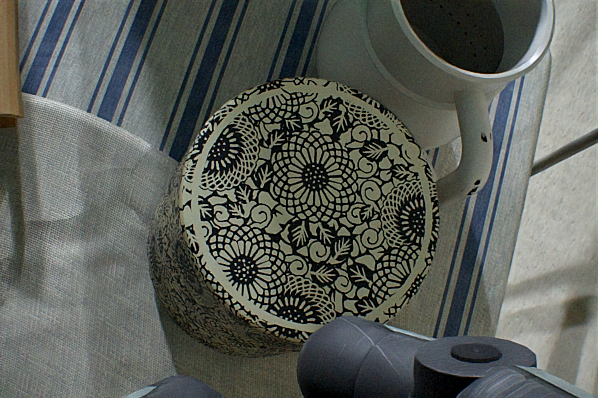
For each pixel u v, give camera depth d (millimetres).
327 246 253
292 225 251
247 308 242
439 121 304
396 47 275
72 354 303
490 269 356
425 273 260
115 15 337
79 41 331
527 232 574
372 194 260
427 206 265
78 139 322
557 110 590
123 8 338
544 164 492
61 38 329
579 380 450
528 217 580
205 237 243
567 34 613
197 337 308
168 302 302
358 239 256
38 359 300
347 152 261
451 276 351
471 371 110
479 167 273
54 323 304
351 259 254
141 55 336
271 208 251
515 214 365
